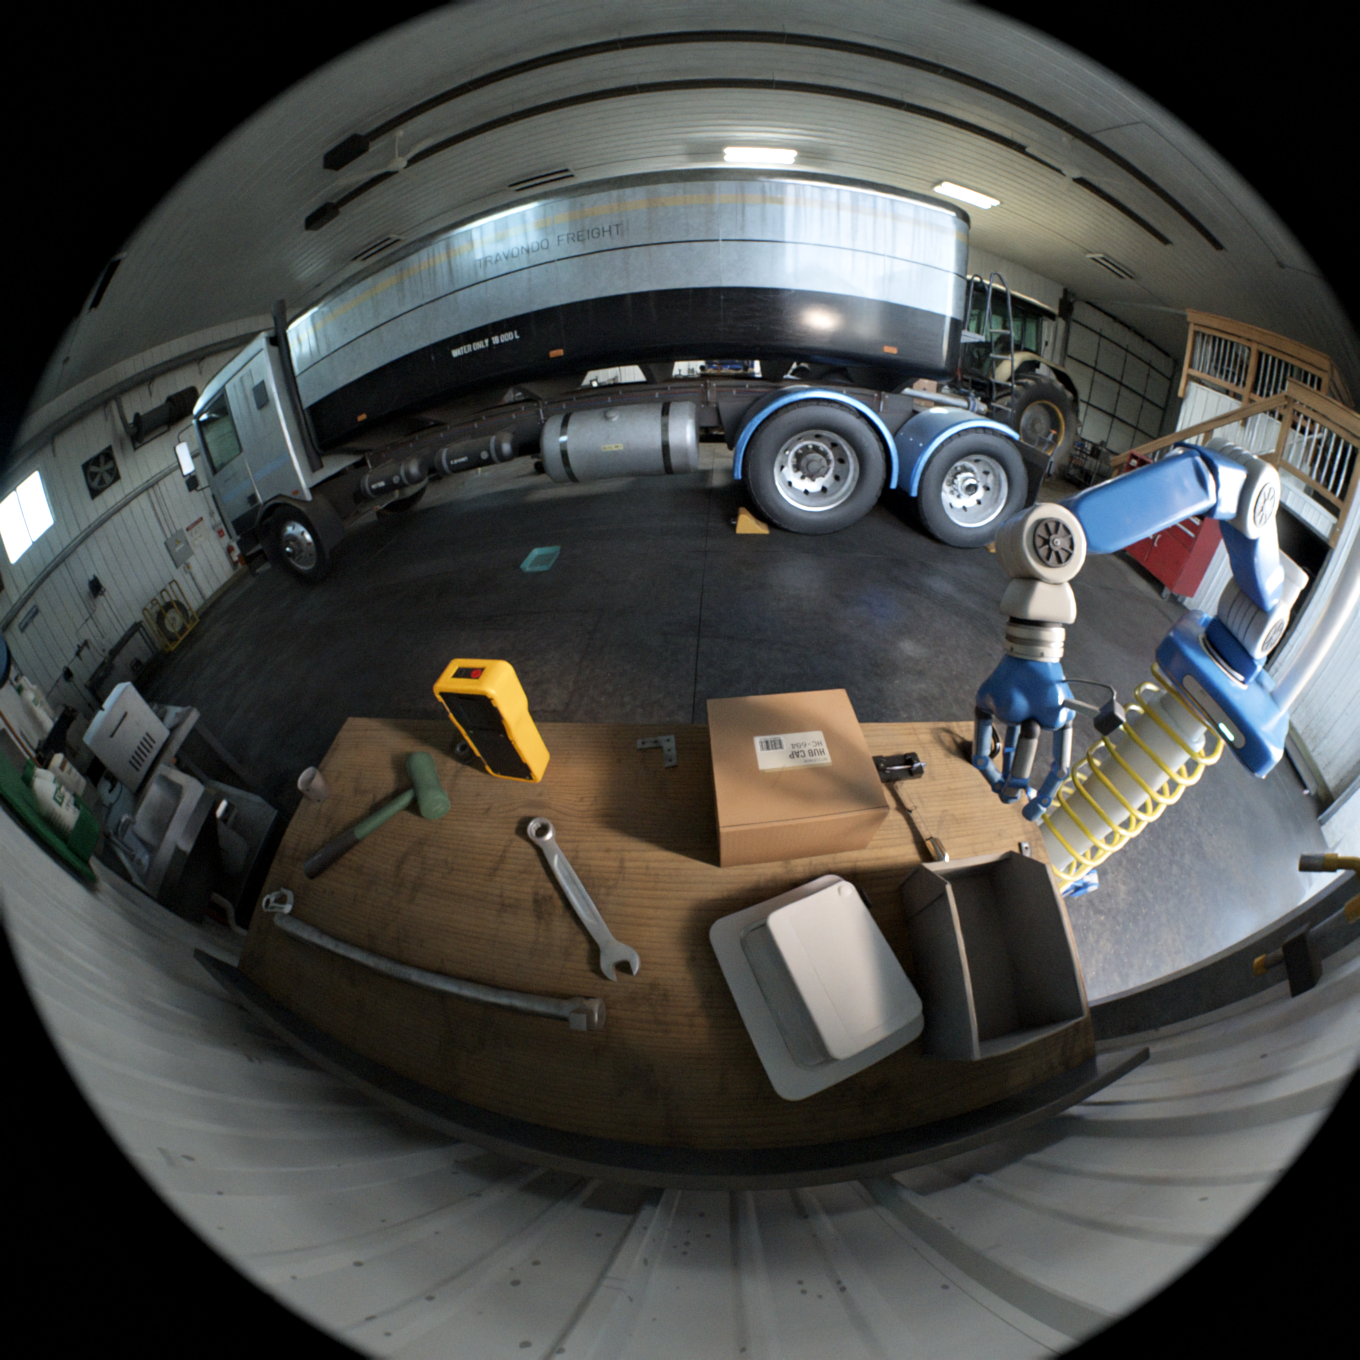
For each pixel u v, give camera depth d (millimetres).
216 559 4025
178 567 3049
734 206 1381
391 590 2954
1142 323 4130
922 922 403
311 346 1563
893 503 3842
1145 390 6029
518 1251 85
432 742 666
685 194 1312
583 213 1367
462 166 1820
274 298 2437
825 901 416
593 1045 354
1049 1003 285
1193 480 178
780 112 1603
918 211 1223
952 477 2887
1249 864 883
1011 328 2041
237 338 2296
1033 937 348
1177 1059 160
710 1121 293
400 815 556
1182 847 1114
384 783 599
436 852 517
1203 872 985
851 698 1901
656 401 3007
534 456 5070
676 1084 325
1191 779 489
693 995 400
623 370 8451
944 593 2575
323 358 1691
